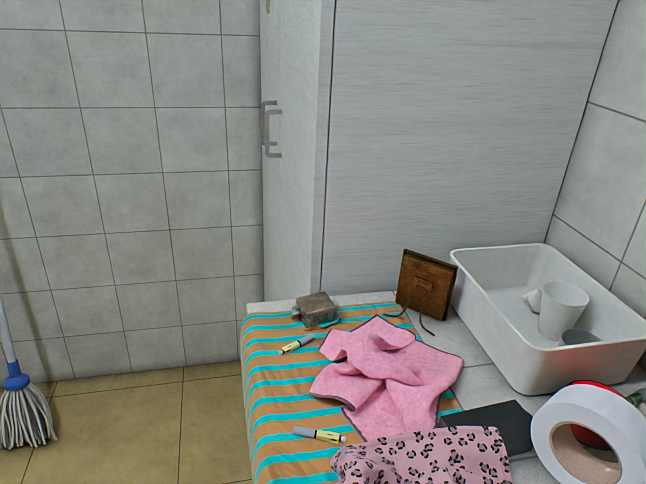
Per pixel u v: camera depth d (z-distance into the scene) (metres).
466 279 0.740
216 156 1.506
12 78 1.286
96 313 1.683
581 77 0.748
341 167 0.734
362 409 0.604
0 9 1.208
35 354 1.710
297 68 0.815
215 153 1.501
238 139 1.496
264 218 1.584
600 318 0.720
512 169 0.802
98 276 1.617
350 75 0.670
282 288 1.221
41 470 1.467
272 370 0.657
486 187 0.808
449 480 0.482
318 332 0.734
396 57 0.671
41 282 1.583
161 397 1.739
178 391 1.767
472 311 0.734
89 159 1.429
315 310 0.733
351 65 0.663
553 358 0.601
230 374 1.854
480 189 0.808
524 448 0.557
